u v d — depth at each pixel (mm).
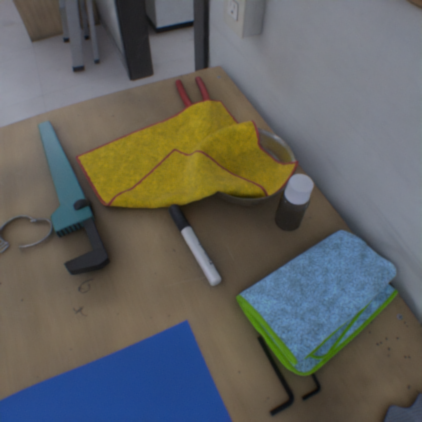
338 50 421
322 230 494
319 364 379
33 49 2173
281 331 375
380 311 419
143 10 1669
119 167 547
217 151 531
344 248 442
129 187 524
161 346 395
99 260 431
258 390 372
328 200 562
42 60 2093
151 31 2305
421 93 332
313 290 408
